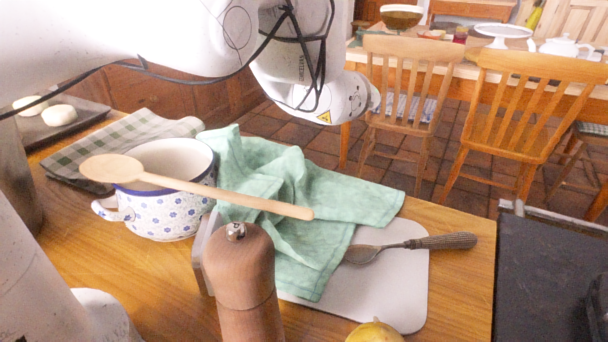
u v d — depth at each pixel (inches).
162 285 14.83
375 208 18.24
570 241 17.26
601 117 54.01
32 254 7.44
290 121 106.56
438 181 80.74
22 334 7.23
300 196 18.16
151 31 8.89
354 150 92.25
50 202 19.38
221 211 15.33
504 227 18.08
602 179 82.12
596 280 13.84
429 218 18.59
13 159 14.73
